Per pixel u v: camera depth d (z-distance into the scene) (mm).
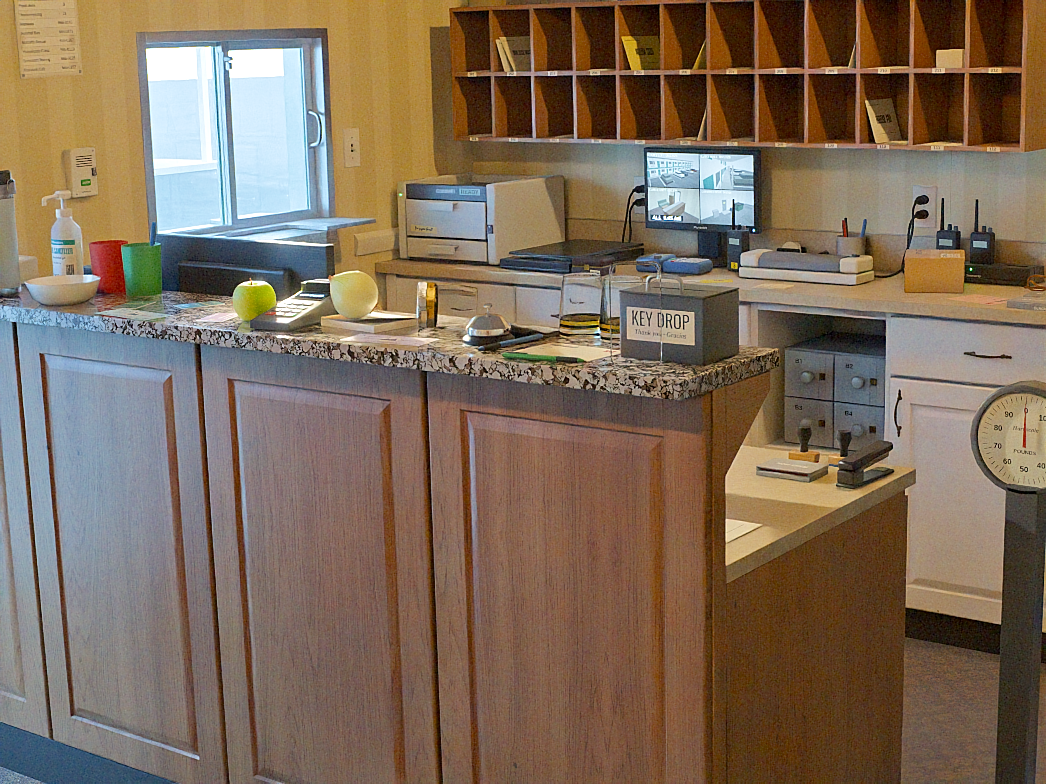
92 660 3556
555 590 2790
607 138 5017
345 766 3158
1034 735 3078
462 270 5048
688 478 2598
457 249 5139
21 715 3743
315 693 3171
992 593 4268
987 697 4090
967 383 4230
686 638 2653
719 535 2627
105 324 3226
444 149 5462
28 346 3496
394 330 2987
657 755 2730
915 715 3998
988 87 4413
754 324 4558
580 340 2840
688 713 2675
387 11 5182
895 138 4615
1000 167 4542
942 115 4562
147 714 3479
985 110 4411
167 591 3371
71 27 4250
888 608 3165
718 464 2603
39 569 3608
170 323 3130
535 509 2785
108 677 3534
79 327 3273
